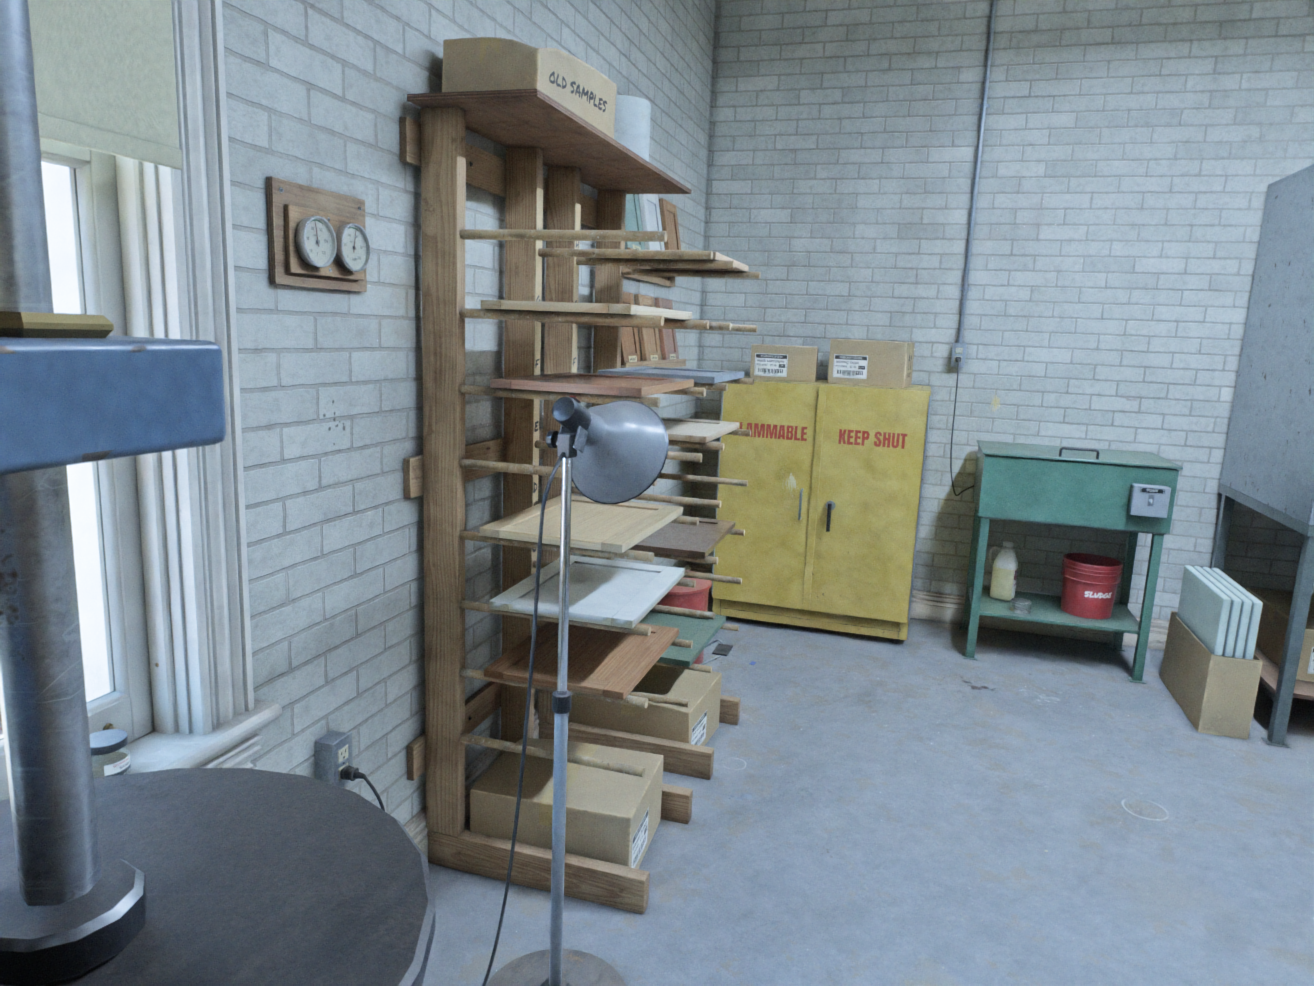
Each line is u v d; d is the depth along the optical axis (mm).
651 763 2327
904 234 4036
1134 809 2579
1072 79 3738
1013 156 3852
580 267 2831
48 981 156
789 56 4057
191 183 1311
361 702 1885
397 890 188
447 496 1991
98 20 1121
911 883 2180
